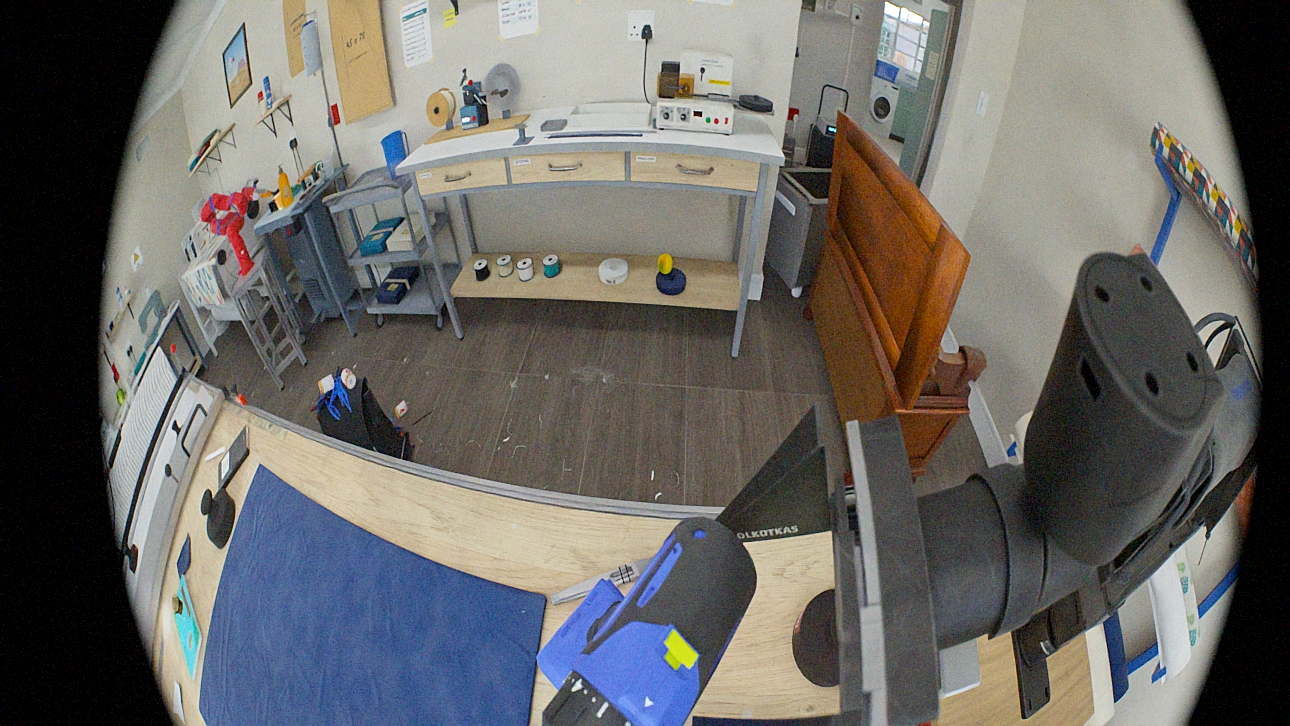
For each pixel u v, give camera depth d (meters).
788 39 1.332
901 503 0.114
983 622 0.087
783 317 2.120
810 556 0.436
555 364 1.806
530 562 0.410
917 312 0.990
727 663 0.357
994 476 0.106
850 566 0.106
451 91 1.294
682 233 1.973
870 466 0.128
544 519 0.446
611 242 2.014
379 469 0.448
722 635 0.156
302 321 1.752
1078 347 0.055
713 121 1.270
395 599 0.337
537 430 1.570
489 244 2.006
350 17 0.971
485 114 1.361
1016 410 1.357
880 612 0.097
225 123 0.932
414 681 0.284
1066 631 0.203
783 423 1.673
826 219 1.813
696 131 1.317
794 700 0.328
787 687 0.338
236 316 1.380
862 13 2.624
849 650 0.091
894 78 4.685
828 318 1.774
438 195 1.349
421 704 0.270
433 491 0.445
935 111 3.136
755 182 1.339
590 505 0.464
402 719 0.250
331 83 1.205
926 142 3.386
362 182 1.526
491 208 1.864
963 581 0.092
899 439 0.128
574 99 1.531
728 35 1.347
